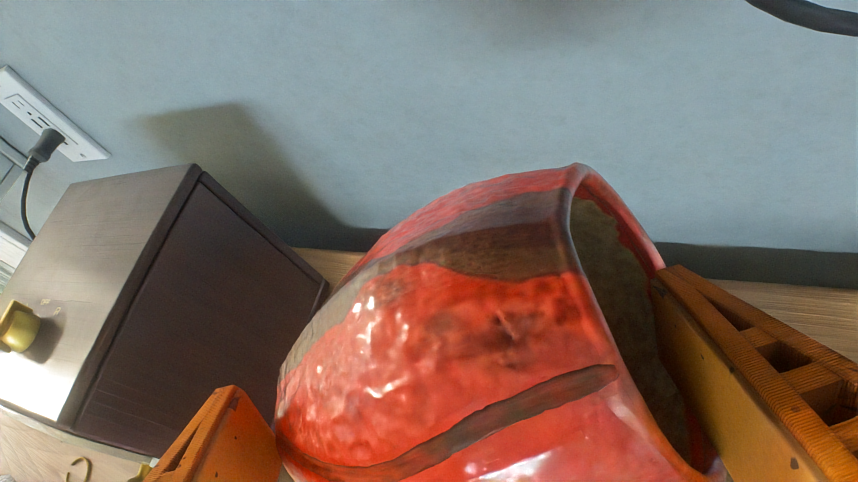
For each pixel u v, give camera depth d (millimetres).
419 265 57
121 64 297
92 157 425
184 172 256
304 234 454
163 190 254
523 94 231
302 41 240
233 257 282
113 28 268
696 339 59
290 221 437
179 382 246
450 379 50
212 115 322
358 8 213
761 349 52
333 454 62
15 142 465
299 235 459
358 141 302
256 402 297
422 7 204
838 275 276
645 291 88
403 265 59
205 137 350
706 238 286
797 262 278
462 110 252
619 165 254
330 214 402
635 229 81
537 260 52
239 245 287
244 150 350
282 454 80
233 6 231
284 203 408
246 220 293
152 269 233
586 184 71
